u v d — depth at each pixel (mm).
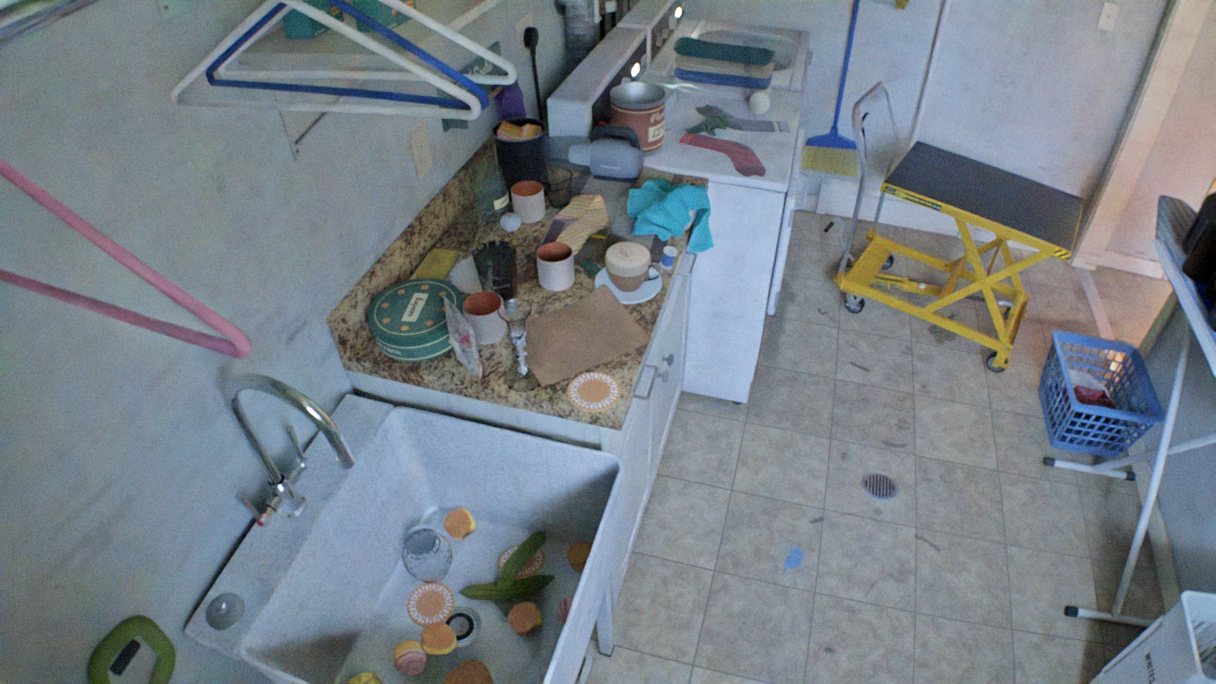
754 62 2142
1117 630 1782
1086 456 2270
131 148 792
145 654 938
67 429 769
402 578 1402
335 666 1232
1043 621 1830
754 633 1861
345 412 1331
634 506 1858
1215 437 1517
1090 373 2576
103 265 787
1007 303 2589
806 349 2698
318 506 1169
